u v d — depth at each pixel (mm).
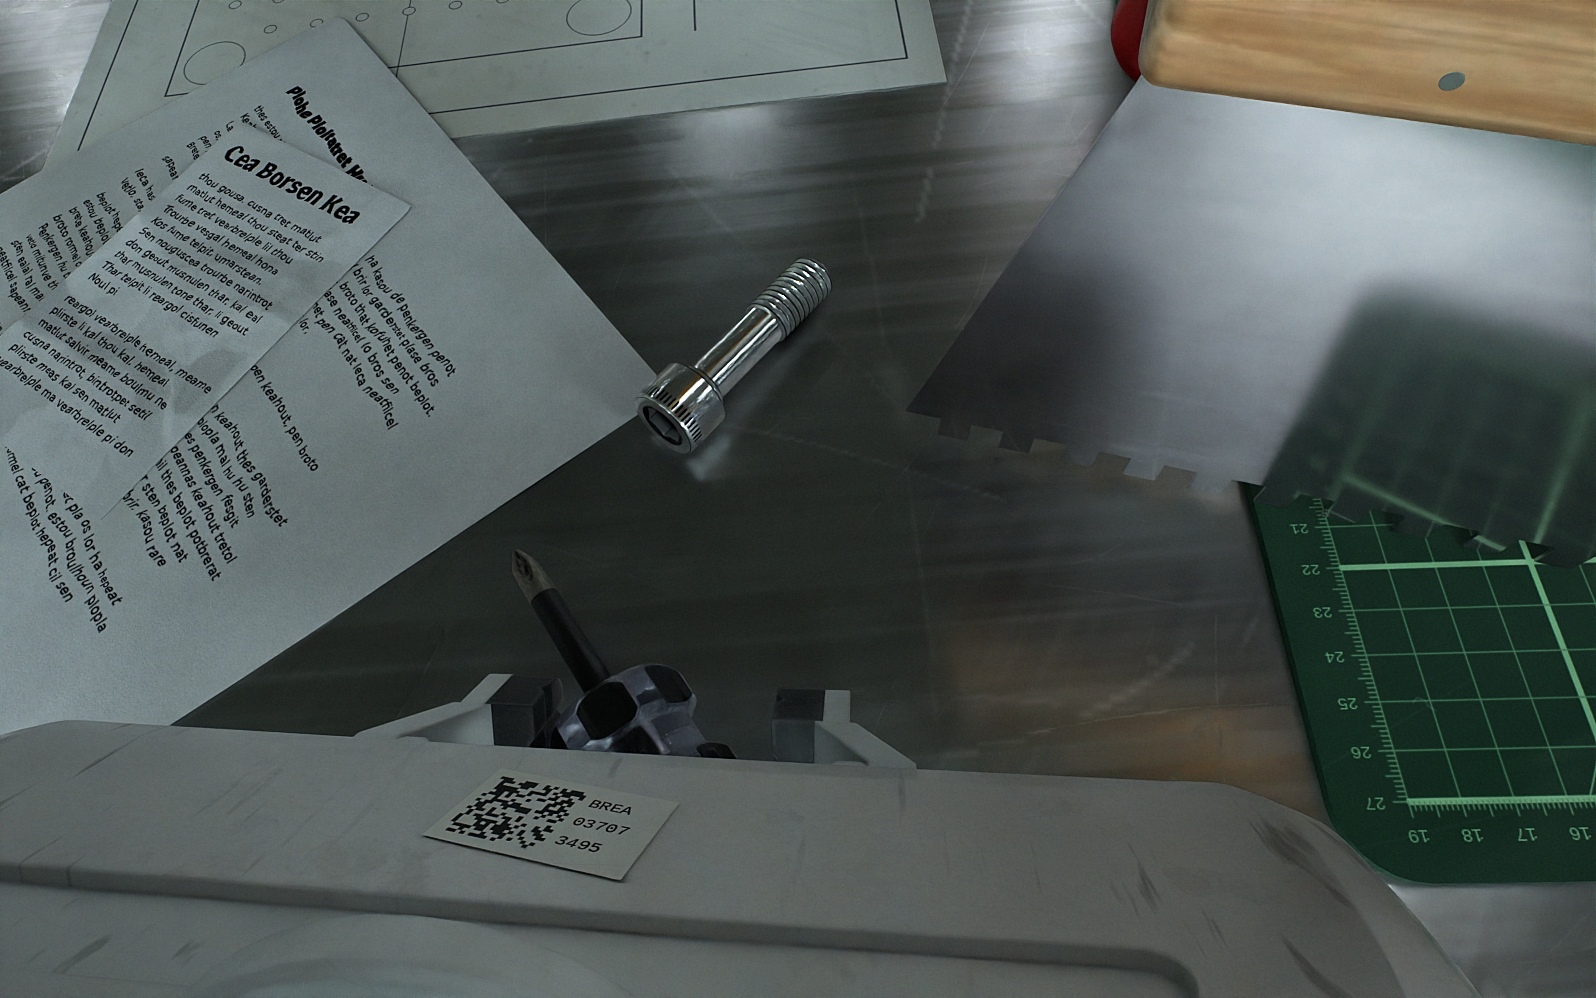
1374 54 97
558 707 199
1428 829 171
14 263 275
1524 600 188
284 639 212
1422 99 100
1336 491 190
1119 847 109
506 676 183
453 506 223
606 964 94
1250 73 103
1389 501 187
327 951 73
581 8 303
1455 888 168
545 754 133
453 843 110
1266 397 170
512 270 255
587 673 183
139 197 282
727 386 221
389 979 70
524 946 75
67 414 246
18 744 133
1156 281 153
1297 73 101
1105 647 194
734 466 222
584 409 232
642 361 237
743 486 219
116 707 208
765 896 101
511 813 116
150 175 286
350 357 247
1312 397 166
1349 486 187
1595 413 149
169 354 252
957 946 95
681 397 210
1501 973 161
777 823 115
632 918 98
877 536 210
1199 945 93
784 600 205
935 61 276
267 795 120
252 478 232
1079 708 189
